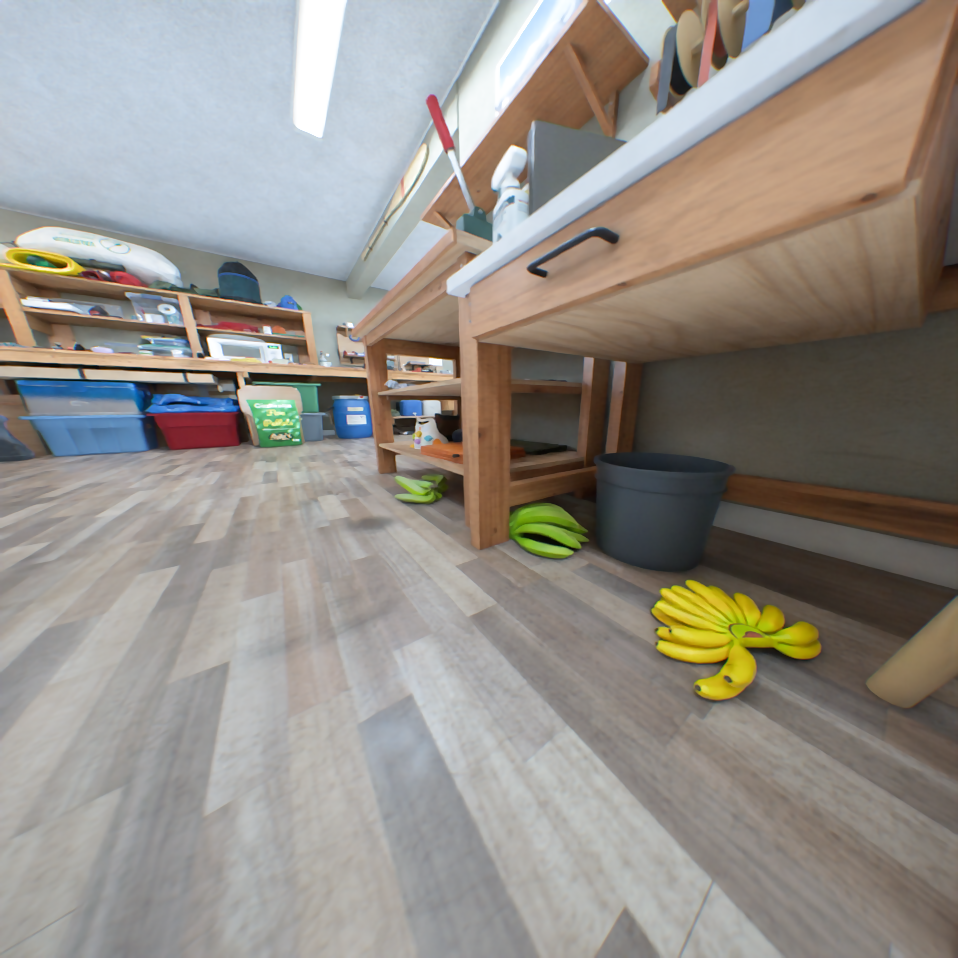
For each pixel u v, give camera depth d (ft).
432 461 3.130
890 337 1.764
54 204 7.069
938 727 0.976
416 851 0.714
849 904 0.632
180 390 8.873
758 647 1.306
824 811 0.777
